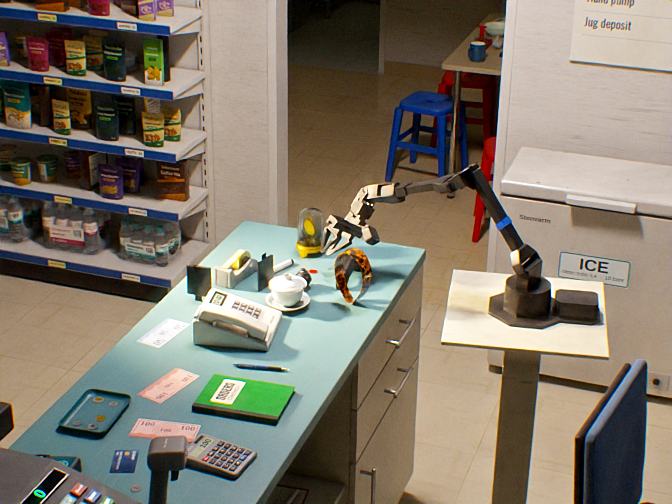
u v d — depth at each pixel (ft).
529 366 11.035
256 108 17.153
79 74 16.656
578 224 14.473
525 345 10.408
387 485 12.193
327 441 10.866
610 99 15.413
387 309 11.068
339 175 21.813
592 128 15.642
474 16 26.077
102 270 17.289
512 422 11.310
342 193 21.063
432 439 14.348
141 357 10.188
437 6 26.262
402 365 12.005
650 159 15.550
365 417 10.942
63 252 17.734
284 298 10.867
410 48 26.848
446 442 14.297
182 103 17.316
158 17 16.152
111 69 16.437
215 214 18.092
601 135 15.639
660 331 14.670
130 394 9.667
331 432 10.811
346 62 28.110
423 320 16.978
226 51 16.953
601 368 15.134
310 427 9.364
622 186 14.428
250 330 10.272
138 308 17.183
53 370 15.640
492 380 15.564
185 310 10.944
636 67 15.142
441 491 13.441
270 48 16.691
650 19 14.811
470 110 25.147
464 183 10.685
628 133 15.510
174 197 17.274
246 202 17.828
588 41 15.170
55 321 16.810
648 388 15.028
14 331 16.542
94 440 9.085
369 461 11.334
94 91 17.729
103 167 17.201
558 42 15.344
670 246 14.200
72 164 17.845
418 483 13.567
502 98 15.867
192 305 11.031
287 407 9.527
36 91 17.703
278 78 16.920
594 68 15.323
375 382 11.090
